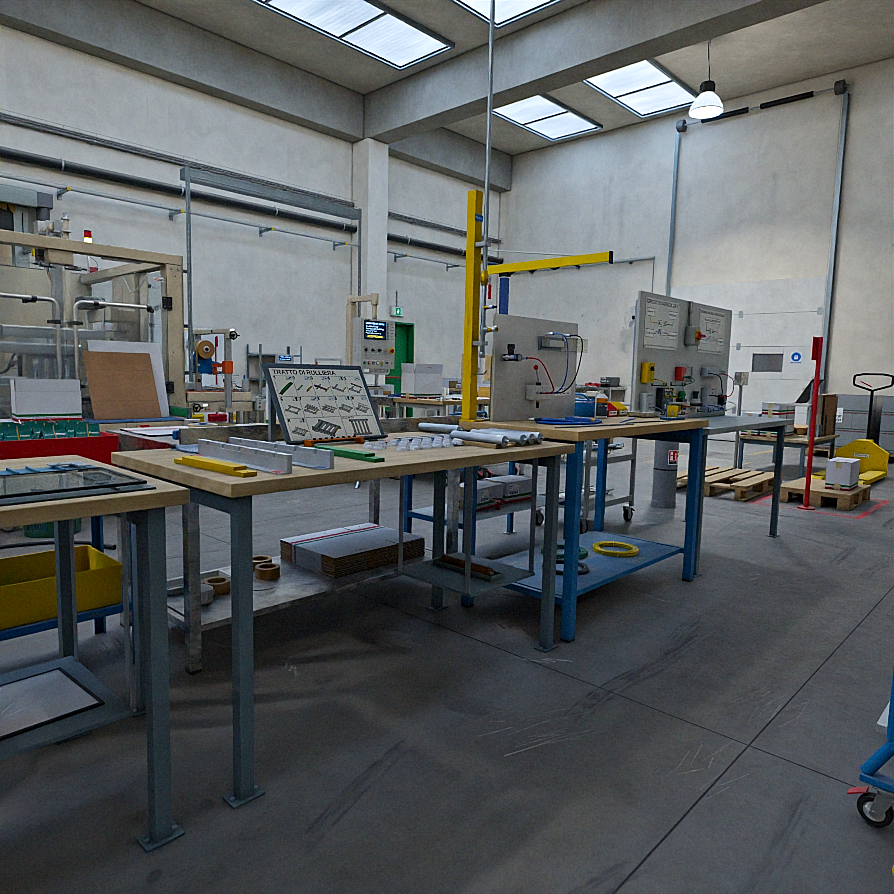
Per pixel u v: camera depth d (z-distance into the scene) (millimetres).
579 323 13980
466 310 3040
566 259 9172
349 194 12160
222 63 9879
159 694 1533
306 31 9634
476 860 1538
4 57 8200
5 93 8242
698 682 2464
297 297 11560
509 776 1862
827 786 1851
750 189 11479
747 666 2611
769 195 11276
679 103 11835
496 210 15173
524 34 9387
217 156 10285
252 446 2056
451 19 9212
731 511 5650
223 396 7639
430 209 13670
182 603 2651
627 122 12800
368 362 6378
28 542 4078
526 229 14761
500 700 2293
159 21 9178
